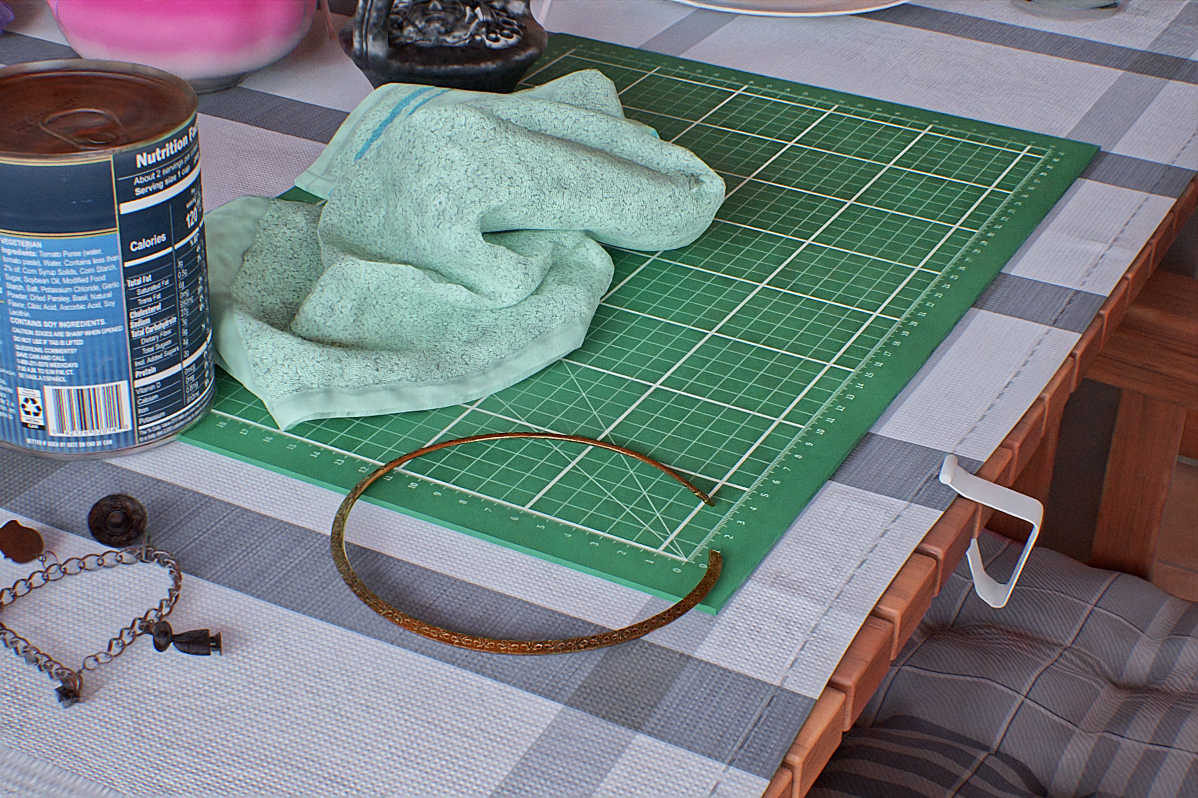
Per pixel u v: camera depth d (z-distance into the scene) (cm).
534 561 65.4
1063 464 134.8
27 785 54.9
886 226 88.8
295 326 76.3
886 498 69.6
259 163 93.0
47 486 68.2
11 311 66.6
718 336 79.0
